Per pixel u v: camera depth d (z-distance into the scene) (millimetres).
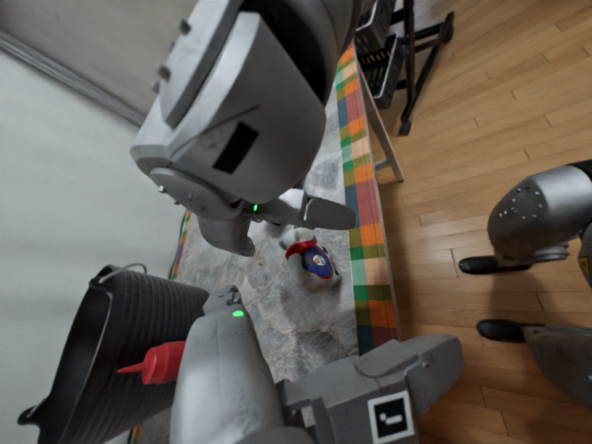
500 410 651
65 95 628
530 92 849
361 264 305
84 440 279
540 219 273
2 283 468
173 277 727
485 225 812
